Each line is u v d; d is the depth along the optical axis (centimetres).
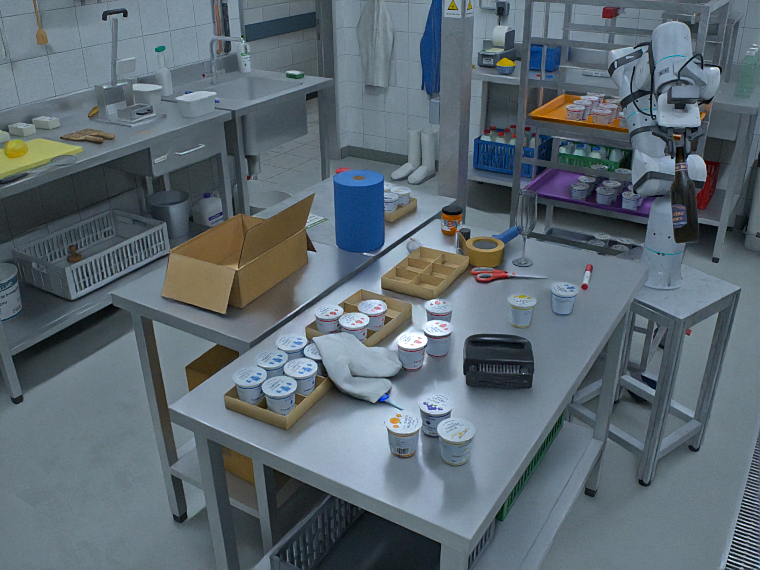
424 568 187.5
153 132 326.5
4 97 329.6
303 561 181.9
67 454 268.0
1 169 276.8
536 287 198.0
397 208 245.7
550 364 164.8
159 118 347.4
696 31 418.0
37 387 306.3
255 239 183.8
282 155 591.3
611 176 265.1
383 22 517.9
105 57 371.5
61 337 342.5
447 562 129.3
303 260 210.4
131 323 353.7
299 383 150.5
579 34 454.4
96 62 367.6
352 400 153.6
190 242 200.4
